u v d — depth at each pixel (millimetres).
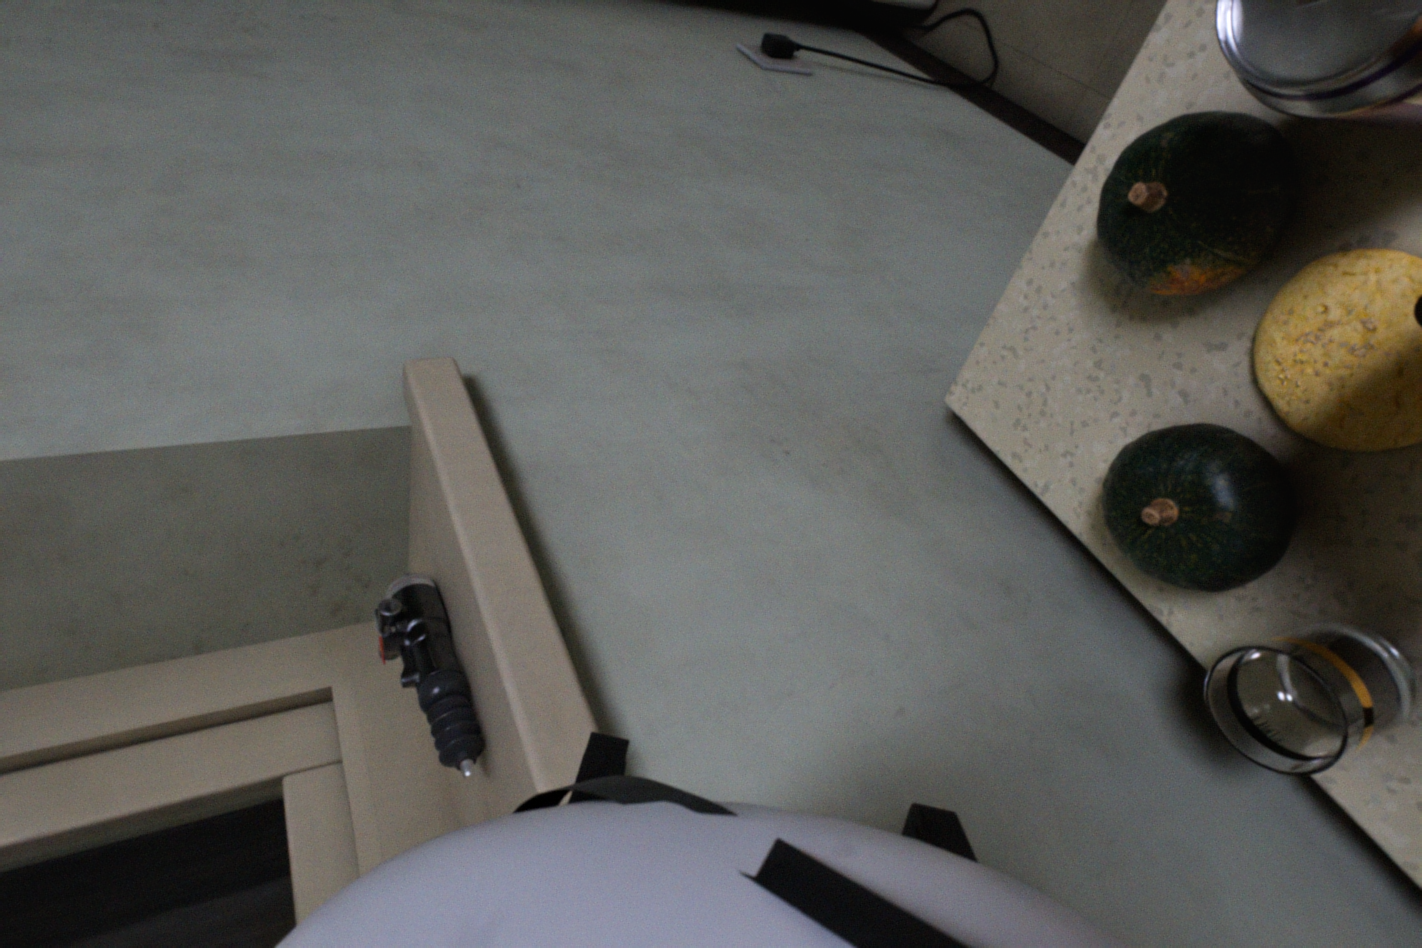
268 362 429
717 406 492
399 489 445
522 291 540
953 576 426
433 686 345
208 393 402
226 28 770
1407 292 290
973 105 1232
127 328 424
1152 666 410
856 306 636
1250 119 311
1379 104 216
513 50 920
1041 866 313
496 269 553
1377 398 301
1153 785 354
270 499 414
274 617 474
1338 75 209
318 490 423
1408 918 333
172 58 691
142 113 604
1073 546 469
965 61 1366
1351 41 208
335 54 784
